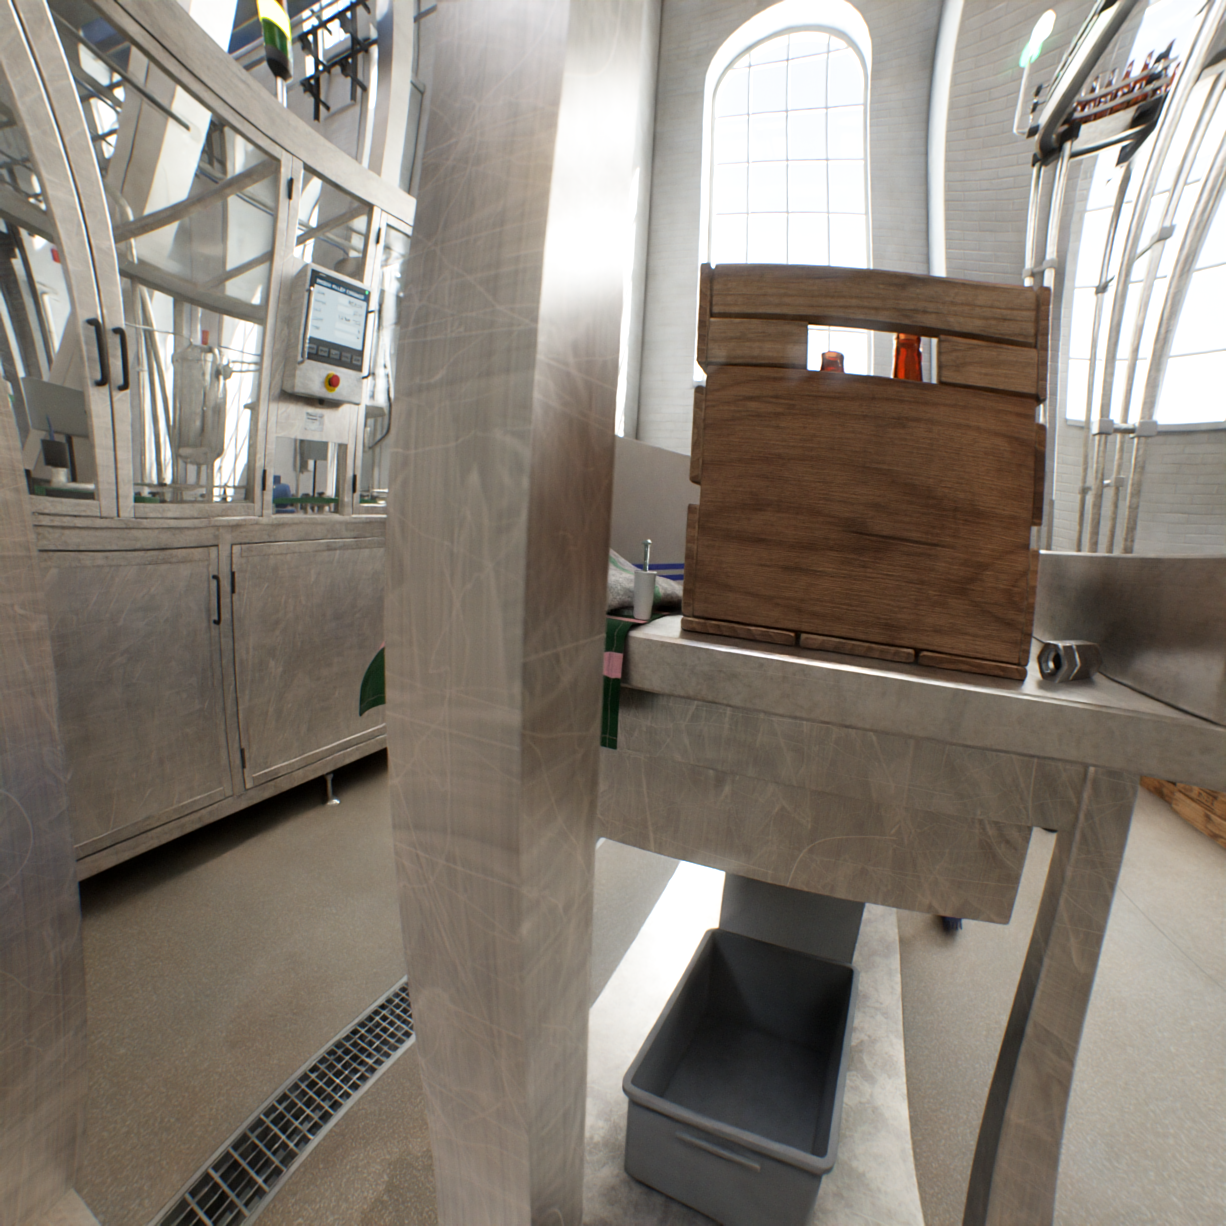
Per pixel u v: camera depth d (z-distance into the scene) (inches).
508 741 5.59
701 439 17.93
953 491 15.24
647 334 232.78
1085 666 15.25
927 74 173.38
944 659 15.84
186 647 54.01
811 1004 36.02
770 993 37.37
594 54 5.09
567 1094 7.47
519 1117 6.29
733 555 17.94
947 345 14.74
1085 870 13.94
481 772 5.77
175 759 53.21
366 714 85.14
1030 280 120.45
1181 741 11.84
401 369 5.73
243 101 50.58
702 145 212.35
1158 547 161.31
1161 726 11.98
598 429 6.45
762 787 20.00
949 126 142.97
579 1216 8.58
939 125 153.30
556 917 6.64
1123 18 91.41
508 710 5.55
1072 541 173.62
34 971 18.04
